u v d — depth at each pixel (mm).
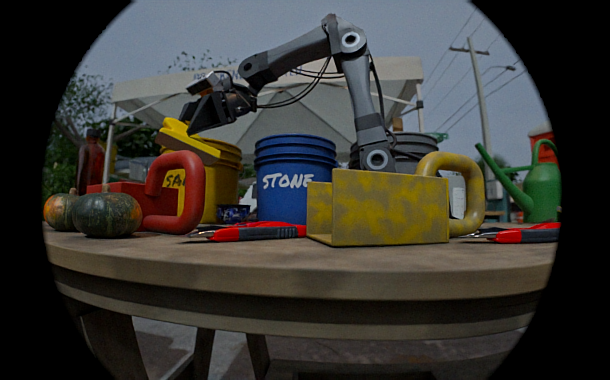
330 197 286
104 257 140
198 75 1987
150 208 322
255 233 242
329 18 455
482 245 203
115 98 2106
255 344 720
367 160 412
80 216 194
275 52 507
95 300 166
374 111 427
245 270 129
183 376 691
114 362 234
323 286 124
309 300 148
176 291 159
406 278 120
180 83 2022
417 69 1793
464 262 132
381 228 207
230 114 488
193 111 496
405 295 119
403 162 540
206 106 460
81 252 143
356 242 200
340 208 198
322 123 4179
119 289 164
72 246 151
